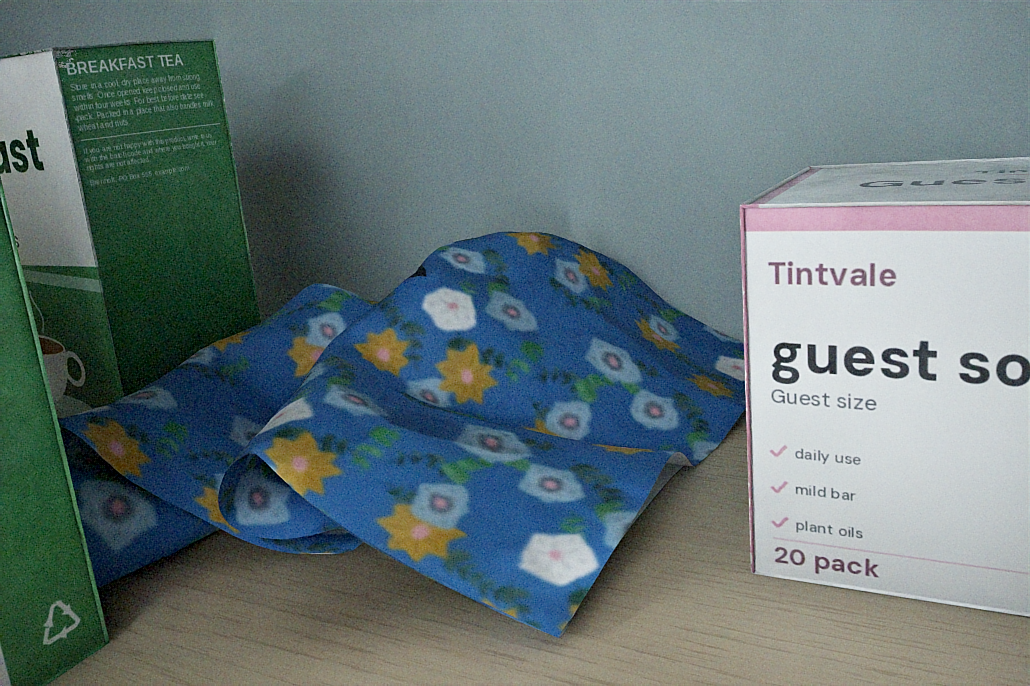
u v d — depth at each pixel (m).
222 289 0.399
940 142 0.366
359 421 0.274
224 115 0.395
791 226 0.222
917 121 0.368
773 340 0.231
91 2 0.585
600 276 0.400
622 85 0.425
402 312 0.335
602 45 0.425
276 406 0.353
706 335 0.418
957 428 0.216
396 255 0.517
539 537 0.250
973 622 0.220
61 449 0.232
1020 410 0.208
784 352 0.231
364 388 0.298
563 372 0.343
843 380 0.226
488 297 0.351
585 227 0.454
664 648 0.222
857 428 0.227
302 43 0.510
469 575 0.238
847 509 0.234
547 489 0.270
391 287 0.525
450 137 0.479
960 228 0.205
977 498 0.218
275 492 0.298
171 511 0.285
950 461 0.219
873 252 0.215
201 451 0.306
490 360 0.336
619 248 0.448
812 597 0.237
